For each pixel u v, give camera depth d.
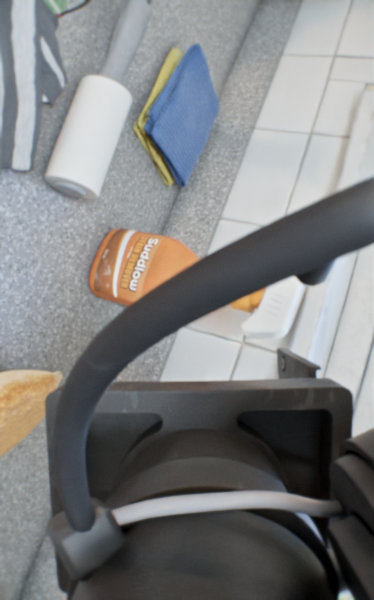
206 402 0.142
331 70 0.615
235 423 0.142
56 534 0.075
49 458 0.143
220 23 0.606
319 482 0.156
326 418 0.149
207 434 0.135
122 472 0.143
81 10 0.382
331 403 0.142
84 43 0.397
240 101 0.636
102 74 0.395
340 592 0.097
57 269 0.446
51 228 0.425
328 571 0.090
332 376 0.608
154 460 0.121
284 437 0.156
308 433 0.156
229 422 0.142
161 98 0.482
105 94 0.381
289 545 0.078
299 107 0.610
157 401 0.142
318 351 0.525
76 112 0.380
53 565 0.499
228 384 0.151
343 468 0.069
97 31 0.407
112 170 0.483
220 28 0.609
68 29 0.376
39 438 0.477
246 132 0.612
